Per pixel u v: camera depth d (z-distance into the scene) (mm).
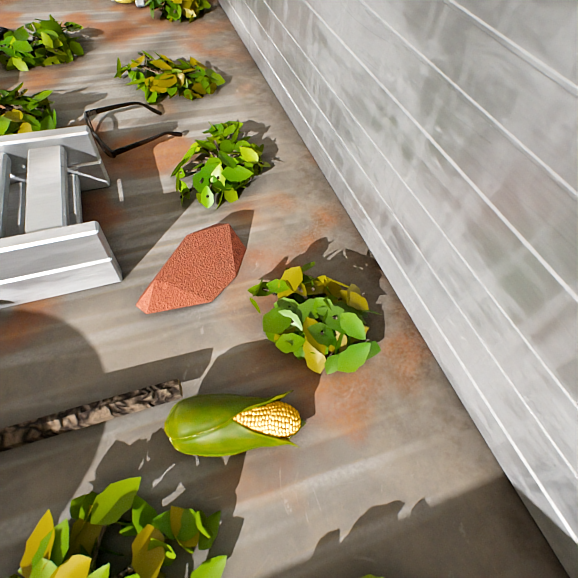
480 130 335
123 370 459
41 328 484
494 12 296
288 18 666
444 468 415
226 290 533
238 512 381
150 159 686
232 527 373
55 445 407
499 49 299
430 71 374
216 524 370
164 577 334
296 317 453
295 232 603
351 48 498
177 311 510
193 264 508
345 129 567
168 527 343
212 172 611
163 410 434
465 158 359
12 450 402
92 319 496
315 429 432
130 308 508
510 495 403
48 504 376
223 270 534
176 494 387
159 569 317
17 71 831
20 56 821
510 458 397
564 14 251
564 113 264
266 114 789
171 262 490
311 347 450
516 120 300
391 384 467
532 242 312
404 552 369
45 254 447
